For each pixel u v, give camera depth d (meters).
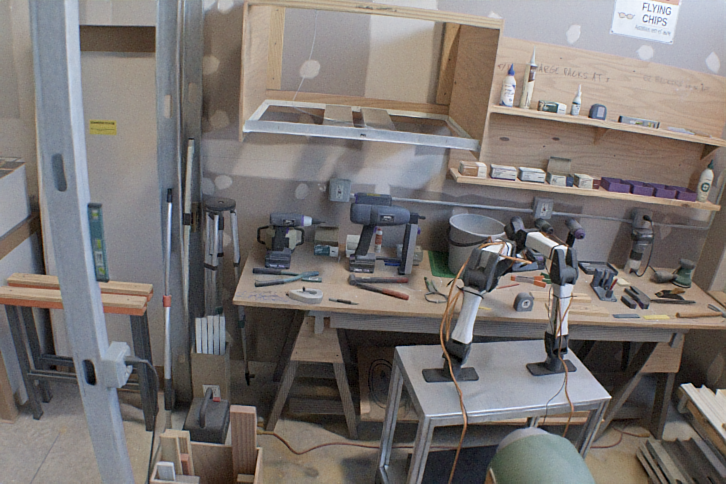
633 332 2.353
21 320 2.490
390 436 2.213
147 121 2.405
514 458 1.148
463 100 2.233
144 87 2.356
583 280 2.684
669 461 2.401
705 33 2.390
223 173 2.627
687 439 2.754
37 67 1.120
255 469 1.963
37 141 2.303
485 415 1.763
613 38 2.401
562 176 2.539
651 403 3.047
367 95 2.494
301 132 1.916
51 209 1.269
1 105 2.414
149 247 2.594
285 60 2.410
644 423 2.871
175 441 1.809
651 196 2.590
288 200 2.701
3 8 2.221
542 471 1.081
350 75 2.451
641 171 2.676
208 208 2.423
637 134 2.590
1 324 2.303
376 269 2.577
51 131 1.185
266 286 2.321
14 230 2.383
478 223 2.690
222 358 2.401
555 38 2.399
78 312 1.398
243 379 2.962
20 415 2.447
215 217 2.418
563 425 2.830
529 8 2.339
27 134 2.485
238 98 2.474
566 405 1.824
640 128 2.413
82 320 1.409
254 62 1.992
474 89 2.064
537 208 2.707
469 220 2.688
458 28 2.337
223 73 2.421
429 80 2.473
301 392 2.917
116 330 2.725
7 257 2.333
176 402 2.719
